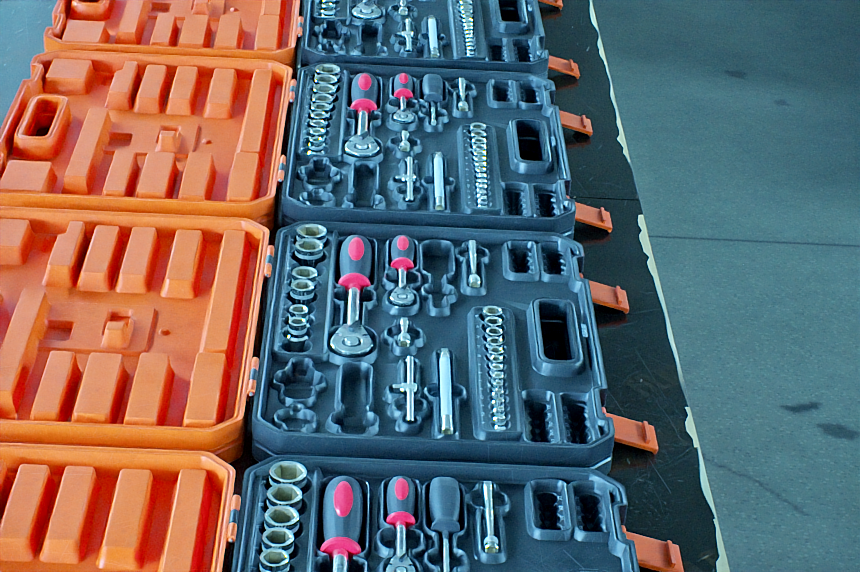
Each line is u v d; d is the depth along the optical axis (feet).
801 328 12.012
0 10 9.184
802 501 10.324
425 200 7.370
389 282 6.719
